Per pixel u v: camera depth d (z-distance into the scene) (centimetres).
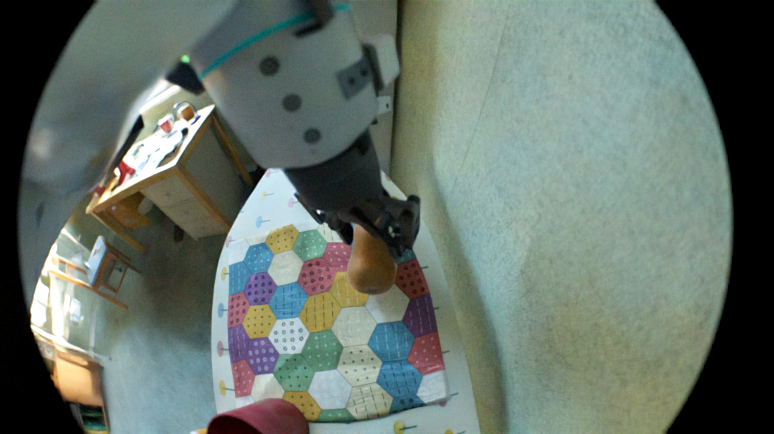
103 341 67.4
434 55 29.8
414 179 58.7
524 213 19.1
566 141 11.9
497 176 22.9
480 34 17.0
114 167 7.4
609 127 7.5
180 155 71.1
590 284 10.9
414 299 26.6
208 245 128.1
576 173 11.7
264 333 23.8
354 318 25.3
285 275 28.3
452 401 19.3
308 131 9.8
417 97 43.4
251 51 6.0
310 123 9.6
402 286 27.5
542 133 14.4
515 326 21.2
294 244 30.9
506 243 22.9
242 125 9.1
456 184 34.3
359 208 19.4
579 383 9.7
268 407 15.4
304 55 7.1
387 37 11.3
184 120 93.1
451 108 30.1
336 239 31.4
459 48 22.2
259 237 31.6
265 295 26.7
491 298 27.0
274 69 7.0
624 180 7.4
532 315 18.2
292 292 27.0
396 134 70.1
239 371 20.6
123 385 54.2
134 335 82.4
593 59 6.4
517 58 13.7
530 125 15.5
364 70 9.8
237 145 142.2
